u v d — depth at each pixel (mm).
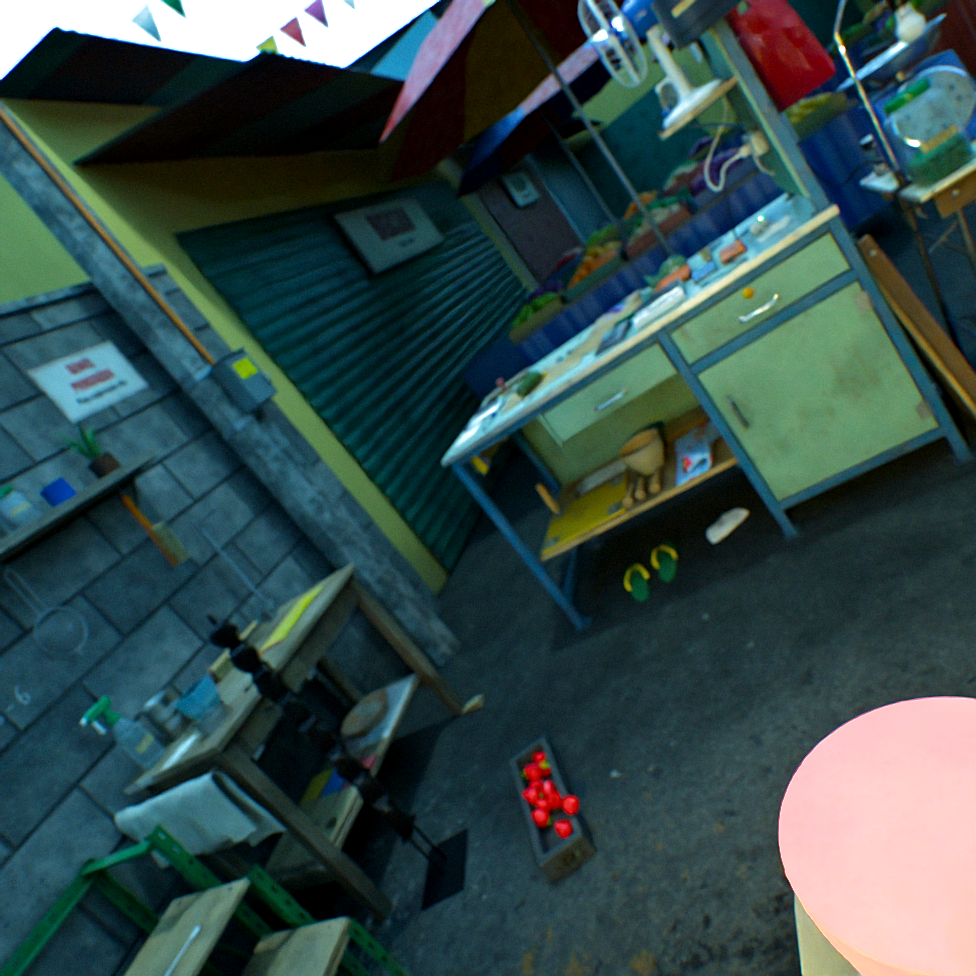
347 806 1969
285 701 1671
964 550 1572
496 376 4880
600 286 4217
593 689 2083
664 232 4000
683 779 1562
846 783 233
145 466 2353
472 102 4493
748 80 1579
